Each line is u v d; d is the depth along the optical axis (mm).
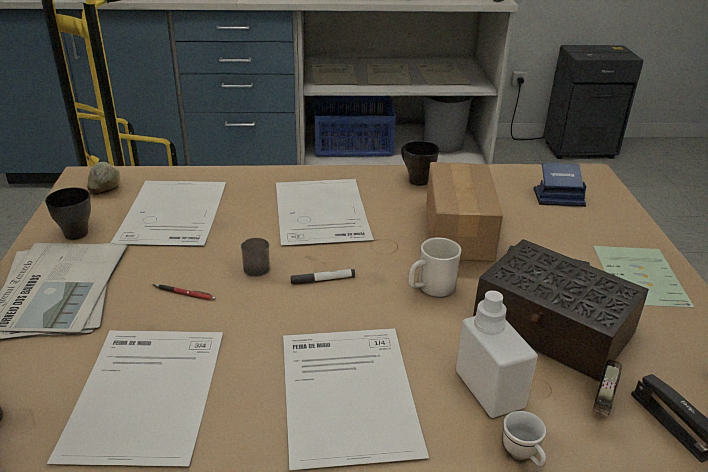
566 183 1654
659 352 1209
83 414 1060
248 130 3107
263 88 3001
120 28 2828
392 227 1557
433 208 1446
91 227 1533
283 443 1019
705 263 2792
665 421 1062
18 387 1108
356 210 1619
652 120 3833
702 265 2779
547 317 1156
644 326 1270
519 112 3768
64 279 1348
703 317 1296
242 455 999
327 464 983
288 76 2976
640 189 3339
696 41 3594
